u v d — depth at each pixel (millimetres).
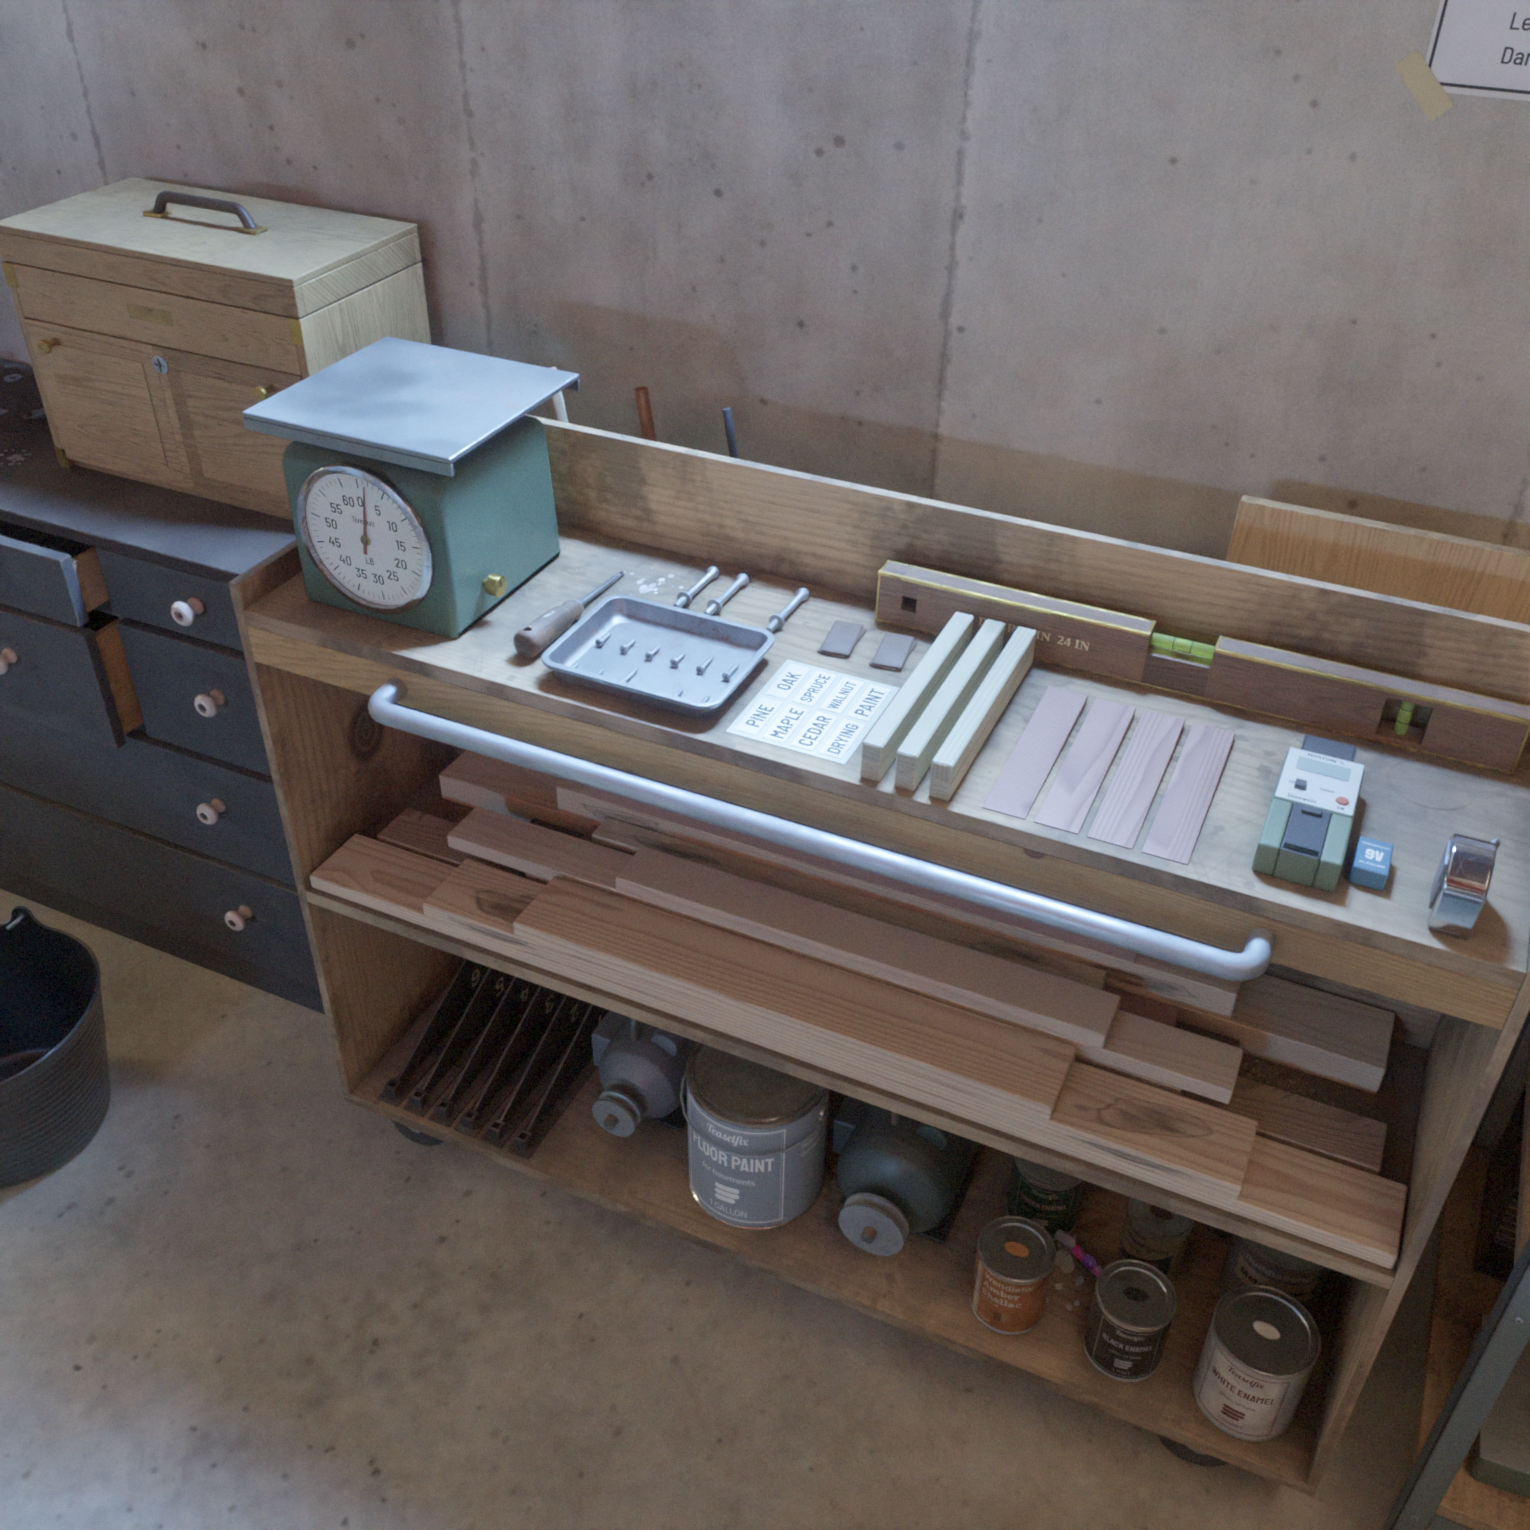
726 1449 1735
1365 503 1557
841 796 1326
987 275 1599
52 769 2203
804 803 1349
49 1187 2022
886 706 1407
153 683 1983
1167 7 1390
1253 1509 1686
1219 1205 1408
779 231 1673
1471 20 1295
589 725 1413
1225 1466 1726
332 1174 2045
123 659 2003
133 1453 1723
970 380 1671
